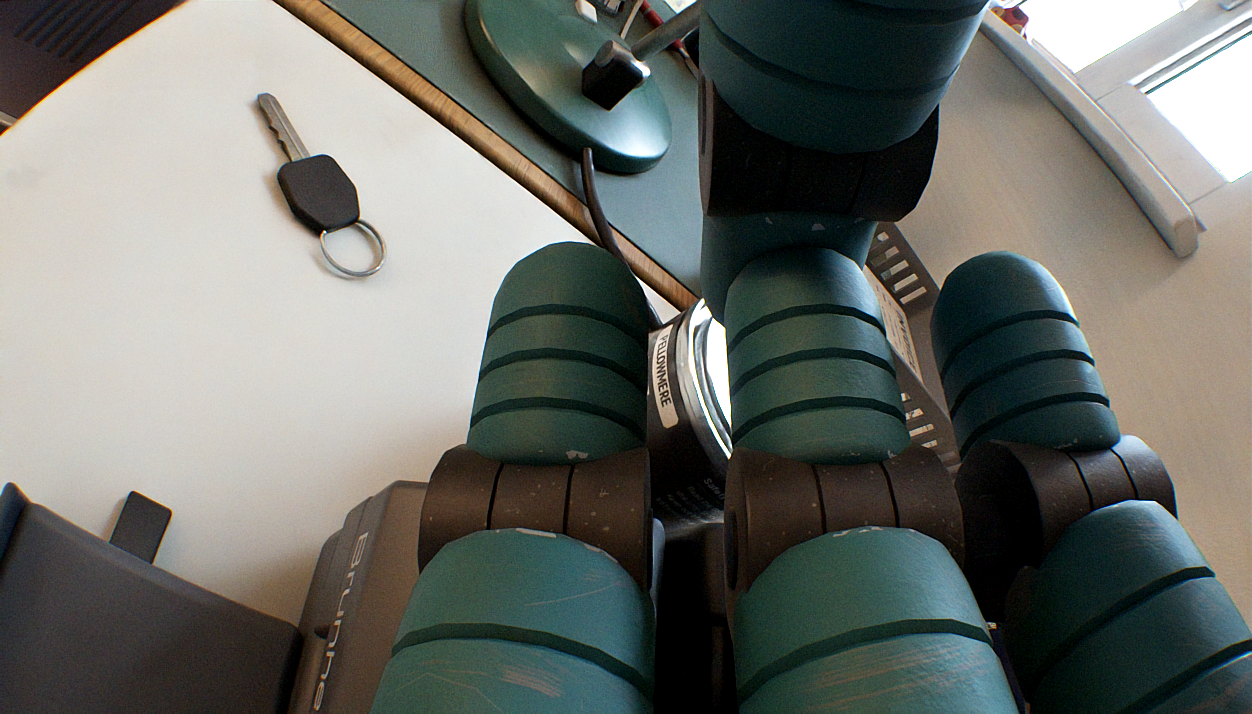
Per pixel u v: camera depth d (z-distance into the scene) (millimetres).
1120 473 59
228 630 92
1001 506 66
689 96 462
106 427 103
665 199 348
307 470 140
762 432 69
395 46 229
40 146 102
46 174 103
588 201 279
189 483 115
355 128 196
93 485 96
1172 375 394
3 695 50
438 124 231
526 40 274
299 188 164
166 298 125
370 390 164
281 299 152
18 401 86
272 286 151
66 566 71
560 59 285
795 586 52
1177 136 540
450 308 199
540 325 74
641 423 75
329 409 152
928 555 51
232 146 154
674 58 481
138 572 83
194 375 125
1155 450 381
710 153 71
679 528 181
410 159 211
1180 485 349
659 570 95
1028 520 59
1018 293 75
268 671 94
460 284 206
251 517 124
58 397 95
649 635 55
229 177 151
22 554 65
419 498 95
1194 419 360
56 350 97
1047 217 588
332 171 176
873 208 77
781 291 77
